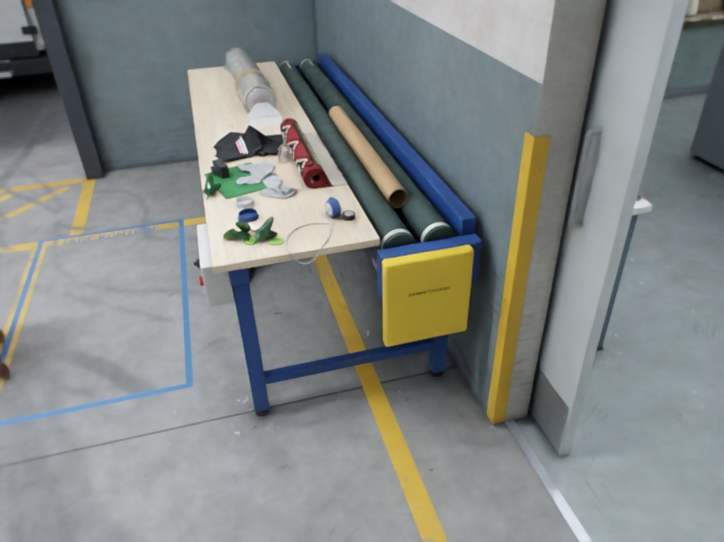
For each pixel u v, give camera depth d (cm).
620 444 225.5
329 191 232.2
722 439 226.0
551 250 193.0
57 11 381.9
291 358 270.5
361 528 199.8
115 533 200.9
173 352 276.2
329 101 329.9
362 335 282.4
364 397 249.3
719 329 278.7
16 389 259.1
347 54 357.9
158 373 264.9
